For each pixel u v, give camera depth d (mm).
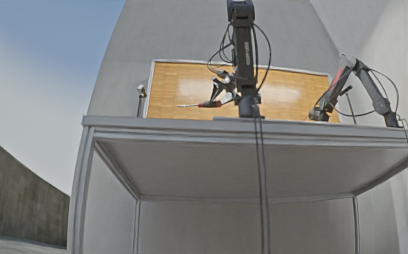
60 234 7976
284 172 972
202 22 2304
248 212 1532
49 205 7451
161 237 1422
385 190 1443
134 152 790
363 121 1820
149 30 2209
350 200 1596
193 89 1723
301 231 1486
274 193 1294
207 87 1741
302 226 1502
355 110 1945
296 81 1845
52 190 7809
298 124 693
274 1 2604
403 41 1204
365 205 1579
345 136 686
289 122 695
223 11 2414
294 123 697
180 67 1804
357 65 953
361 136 687
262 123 670
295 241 1454
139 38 2153
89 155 599
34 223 6199
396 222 1233
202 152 783
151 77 1719
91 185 1528
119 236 1398
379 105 809
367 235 1466
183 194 1293
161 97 1673
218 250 1410
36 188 6665
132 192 1161
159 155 809
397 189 1299
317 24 2486
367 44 1683
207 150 769
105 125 630
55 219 7769
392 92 1415
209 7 2431
